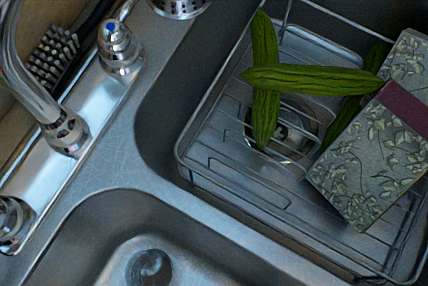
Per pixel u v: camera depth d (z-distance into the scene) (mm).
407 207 667
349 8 667
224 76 721
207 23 577
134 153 489
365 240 654
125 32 457
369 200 591
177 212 477
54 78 491
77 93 496
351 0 652
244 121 704
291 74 559
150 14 536
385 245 652
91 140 482
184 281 637
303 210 666
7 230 425
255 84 563
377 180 588
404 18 632
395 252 650
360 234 657
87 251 573
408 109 573
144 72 515
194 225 489
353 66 729
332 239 654
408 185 566
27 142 491
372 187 591
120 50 465
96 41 524
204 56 628
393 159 579
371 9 648
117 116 501
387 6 629
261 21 611
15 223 429
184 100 639
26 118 503
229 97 714
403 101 577
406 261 645
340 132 644
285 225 659
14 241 447
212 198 669
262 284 601
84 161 482
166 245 649
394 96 583
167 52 523
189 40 548
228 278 636
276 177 680
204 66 648
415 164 564
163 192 478
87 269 605
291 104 722
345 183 612
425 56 584
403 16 630
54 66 503
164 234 646
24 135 498
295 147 719
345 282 454
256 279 591
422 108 564
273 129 581
